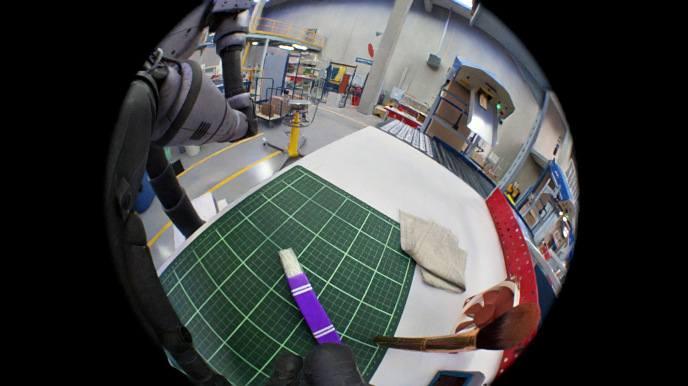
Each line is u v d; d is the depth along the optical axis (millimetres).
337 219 242
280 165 1559
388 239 239
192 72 73
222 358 53
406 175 425
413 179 421
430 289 187
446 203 387
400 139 740
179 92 72
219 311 96
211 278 119
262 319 112
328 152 392
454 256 220
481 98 766
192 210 519
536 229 1028
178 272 96
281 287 147
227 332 83
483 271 230
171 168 341
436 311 158
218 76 4049
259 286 139
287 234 200
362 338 123
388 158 472
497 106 701
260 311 118
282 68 2262
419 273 206
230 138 304
